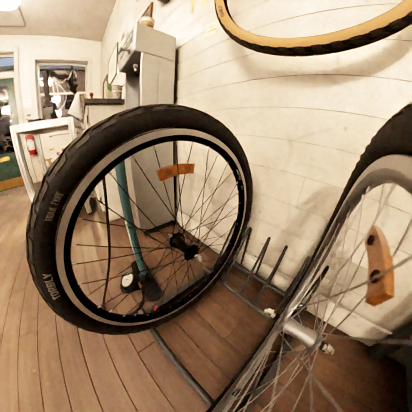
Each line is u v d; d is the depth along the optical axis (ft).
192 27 1.566
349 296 1.133
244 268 2.149
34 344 0.798
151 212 2.885
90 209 3.585
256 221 1.937
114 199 3.344
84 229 3.003
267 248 1.909
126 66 1.932
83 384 0.680
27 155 5.740
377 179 0.353
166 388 0.835
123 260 2.344
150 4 1.892
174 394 0.793
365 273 0.990
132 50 1.517
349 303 1.133
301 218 1.460
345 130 0.908
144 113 0.621
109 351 1.051
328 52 0.594
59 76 2.421
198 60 1.759
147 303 1.694
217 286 2.035
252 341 1.289
